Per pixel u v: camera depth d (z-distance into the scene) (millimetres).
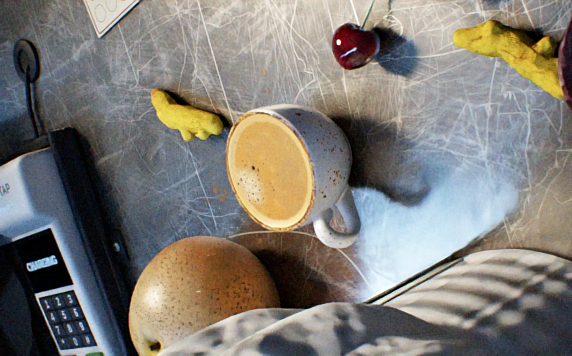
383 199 502
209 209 607
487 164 450
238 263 543
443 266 454
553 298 395
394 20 466
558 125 417
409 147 481
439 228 480
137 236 673
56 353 812
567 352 366
